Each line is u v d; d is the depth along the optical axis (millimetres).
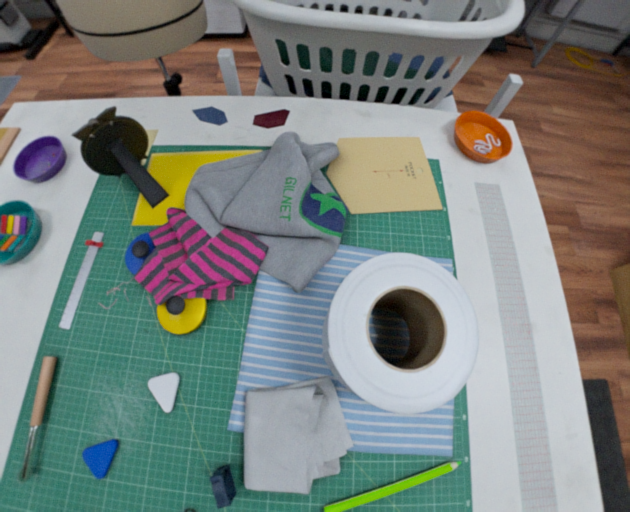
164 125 490
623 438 1079
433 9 672
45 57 1981
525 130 1758
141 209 422
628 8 1818
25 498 275
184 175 445
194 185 399
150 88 1817
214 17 1828
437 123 506
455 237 419
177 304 339
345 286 275
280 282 384
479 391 339
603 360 1211
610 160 1699
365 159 462
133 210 421
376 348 355
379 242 410
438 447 311
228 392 333
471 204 442
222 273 357
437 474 293
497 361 353
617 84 2038
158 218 416
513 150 490
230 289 379
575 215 1518
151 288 372
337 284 385
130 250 383
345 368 248
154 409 321
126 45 555
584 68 2091
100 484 287
